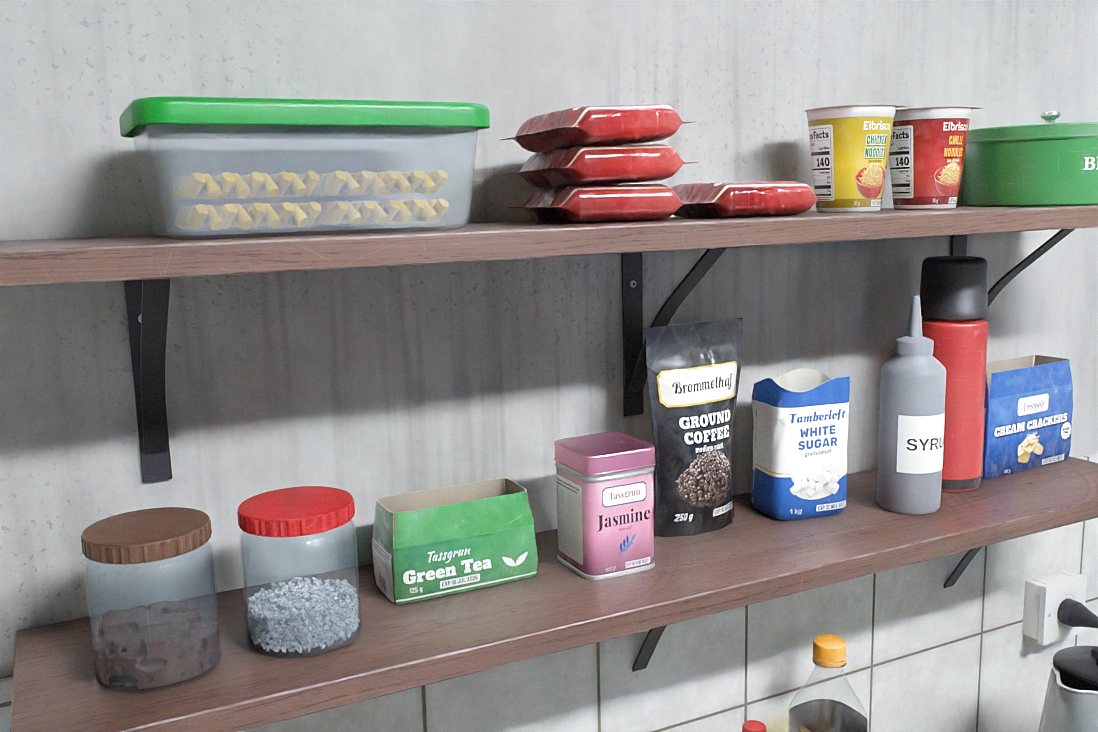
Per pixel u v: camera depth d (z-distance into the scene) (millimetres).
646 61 1024
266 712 708
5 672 833
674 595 866
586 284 1029
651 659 1120
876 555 958
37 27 780
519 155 976
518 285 995
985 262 1107
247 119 672
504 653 788
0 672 831
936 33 1195
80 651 785
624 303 1046
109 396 840
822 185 1030
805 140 1129
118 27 805
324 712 954
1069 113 1317
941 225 936
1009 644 1397
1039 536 1394
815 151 1030
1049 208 1001
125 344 840
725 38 1063
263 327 889
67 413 827
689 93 1052
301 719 945
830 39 1125
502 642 786
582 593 875
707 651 1155
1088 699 1143
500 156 967
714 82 1064
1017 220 981
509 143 969
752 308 1128
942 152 1050
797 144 1125
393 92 912
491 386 997
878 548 967
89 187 811
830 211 1029
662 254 1065
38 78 785
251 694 710
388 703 983
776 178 1118
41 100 788
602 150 827
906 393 1044
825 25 1120
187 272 644
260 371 893
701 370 1003
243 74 852
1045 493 1126
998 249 1293
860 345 1209
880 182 1020
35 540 829
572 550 927
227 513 897
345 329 922
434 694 1004
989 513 1062
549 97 982
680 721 1151
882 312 1218
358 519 953
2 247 641
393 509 909
